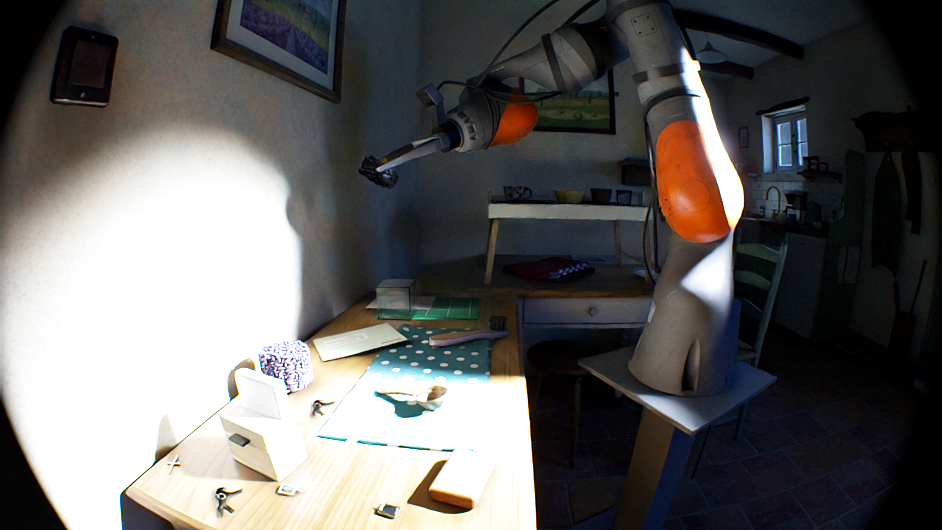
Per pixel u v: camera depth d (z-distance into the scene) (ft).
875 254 5.641
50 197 0.650
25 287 0.560
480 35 5.361
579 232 5.824
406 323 2.722
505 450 1.309
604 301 3.812
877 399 4.035
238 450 1.098
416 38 5.288
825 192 7.821
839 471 2.938
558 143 5.593
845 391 4.708
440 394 1.634
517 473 1.177
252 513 0.891
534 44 5.312
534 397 4.782
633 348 2.768
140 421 1.014
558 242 5.887
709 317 1.964
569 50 2.138
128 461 0.901
